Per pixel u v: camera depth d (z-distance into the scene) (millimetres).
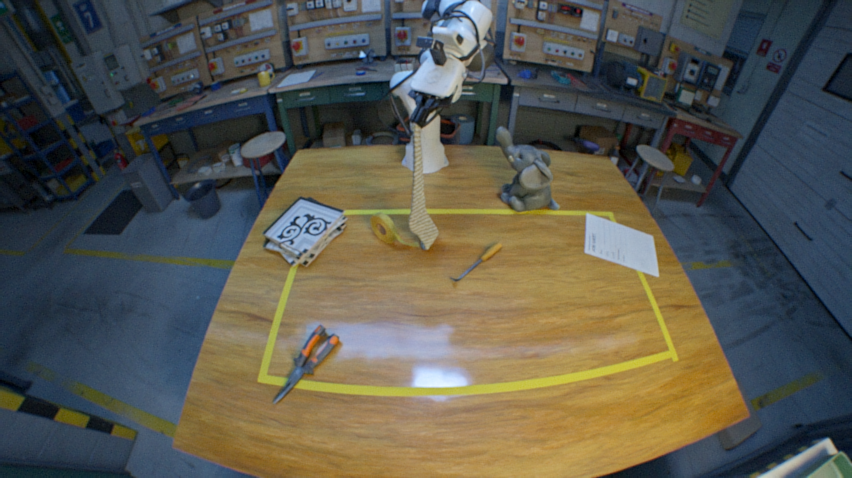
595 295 790
